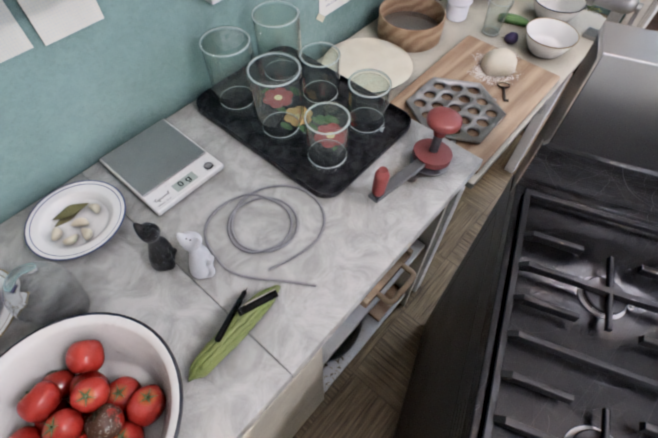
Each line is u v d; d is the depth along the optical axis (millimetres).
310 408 1186
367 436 1337
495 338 607
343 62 1171
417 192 818
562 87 1527
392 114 935
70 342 595
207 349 614
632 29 537
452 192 819
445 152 829
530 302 610
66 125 763
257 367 632
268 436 925
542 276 663
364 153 869
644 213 701
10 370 559
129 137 883
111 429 529
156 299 690
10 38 618
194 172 818
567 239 701
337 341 1035
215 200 803
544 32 1261
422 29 1282
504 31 1308
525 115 1074
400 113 931
